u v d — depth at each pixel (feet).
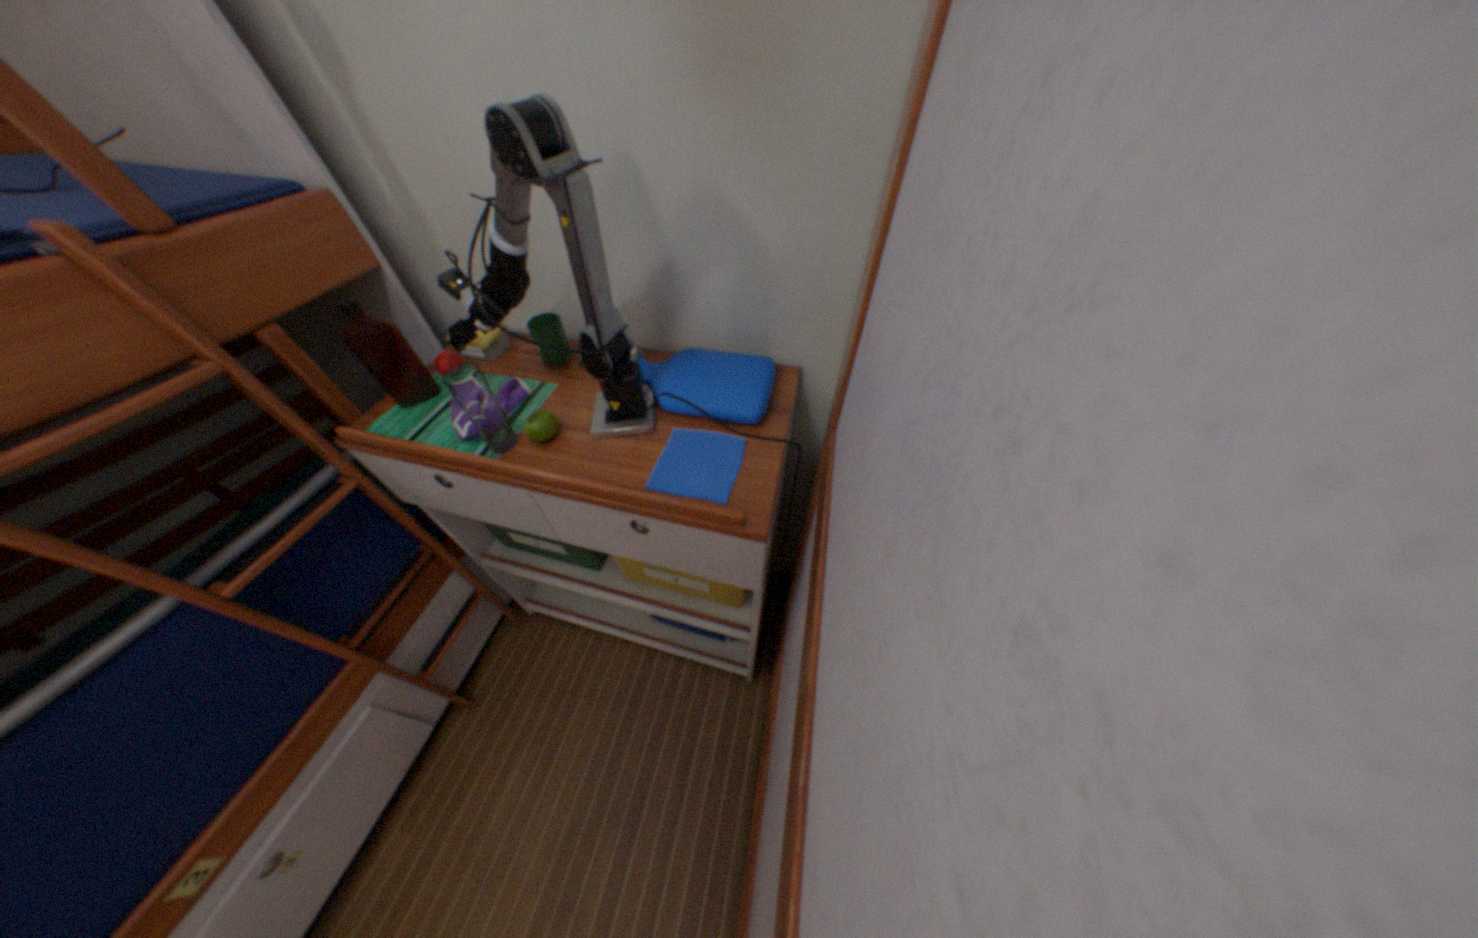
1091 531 0.214
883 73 1.746
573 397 2.804
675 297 2.789
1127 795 0.174
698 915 3.297
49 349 1.825
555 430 2.471
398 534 3.420
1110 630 0.193
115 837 2.274
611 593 3.696
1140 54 0.251
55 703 2.016
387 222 3.051
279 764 2.846
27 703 1.940
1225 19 0.202
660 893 3.391
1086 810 0.192
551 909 3.376
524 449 2.484
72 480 3.430
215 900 2.696
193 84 2.415
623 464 2.347
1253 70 0.182
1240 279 0.166
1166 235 0.203
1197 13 0.218
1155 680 0.169
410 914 3.428
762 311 2.677
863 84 1.785
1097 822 0.186
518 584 4.703
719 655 4.366
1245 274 0.165
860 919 0.469
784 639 3.080
